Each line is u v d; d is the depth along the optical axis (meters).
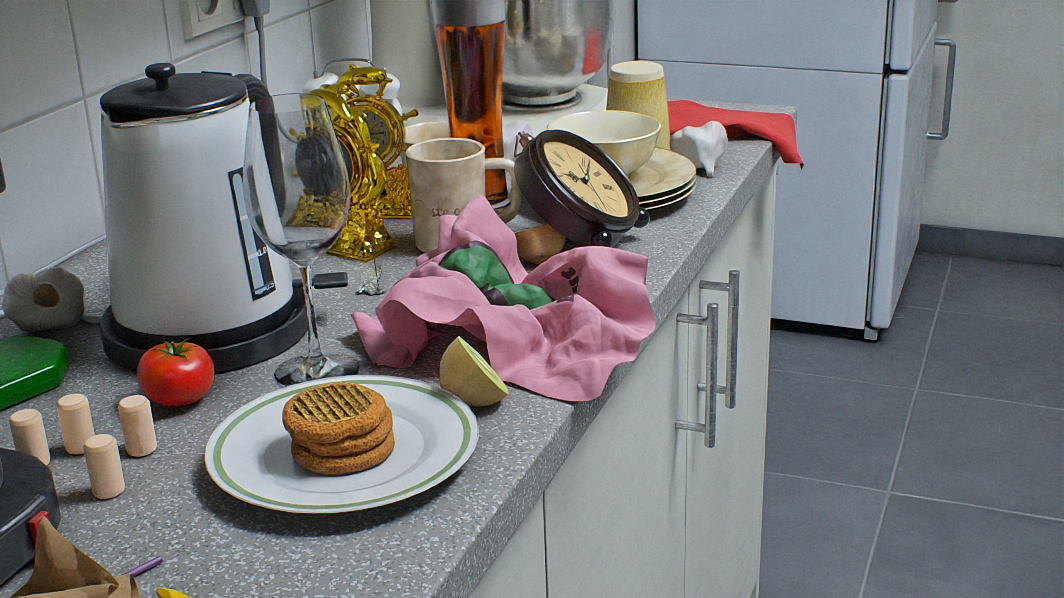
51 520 0.855
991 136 3.490
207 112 1.037
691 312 1.442
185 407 1.034
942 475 2.601
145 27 1.413
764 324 1.856
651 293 1.207
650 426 1.337
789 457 2.685
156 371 1.005
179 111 1.029
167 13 1.445
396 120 1.376
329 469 0.914
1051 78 3.377
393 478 0.910
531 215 1.407
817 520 2.473
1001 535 2.405
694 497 1.568
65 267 1.316
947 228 3.619
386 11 1.669
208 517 0.888
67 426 0.958
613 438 1.217
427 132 1.522
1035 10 3.327
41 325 1.159
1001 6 3.354
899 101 2.888
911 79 2.912
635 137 1.465
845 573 2.317
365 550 0.846
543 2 1.547
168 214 1.048
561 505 1.097
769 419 2.832
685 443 1.490
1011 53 3.389
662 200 1.393
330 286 1.151
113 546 0.860
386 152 1.390
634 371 1.257
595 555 1.208
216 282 1.072
